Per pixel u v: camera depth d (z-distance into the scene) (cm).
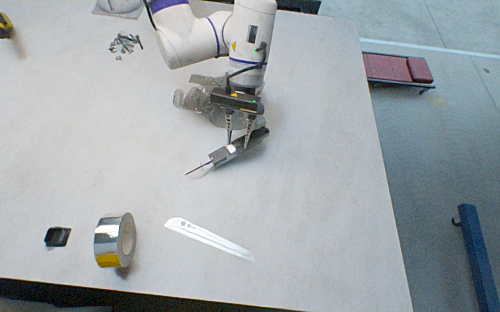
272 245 70.3
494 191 189.3
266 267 67.4
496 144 211.4
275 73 103.4
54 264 64.3
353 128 92.3
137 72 98.4
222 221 72.6
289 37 115.4
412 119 218.5
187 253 67.7
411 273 156.8
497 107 232.8
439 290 153.2
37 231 67.8
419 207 178.8
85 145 81.4
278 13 123.8
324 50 112.6
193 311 139.3
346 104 97.8
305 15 124.6
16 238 66.6
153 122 87.5
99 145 81.7
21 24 107.2
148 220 71.3
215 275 65.6
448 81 245.4
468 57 265.9
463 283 156.1
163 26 61.2
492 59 267.0
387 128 211.7
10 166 76.2
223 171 80.3
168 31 61.2
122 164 79.0
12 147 79.3
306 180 80.8
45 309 85.7
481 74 253.9
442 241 168.0
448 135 212.6
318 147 87.2
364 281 67.4
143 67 99.9
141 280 63.9
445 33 284.4
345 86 102.5
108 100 90.8
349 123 93.3
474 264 149.4
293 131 89.8
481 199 185.3
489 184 192.0
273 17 58.0
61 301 137.3
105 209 71.9
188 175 78.8
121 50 101.2
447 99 233.3
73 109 87.8
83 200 72.7
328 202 77.6
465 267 160.9
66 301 137.5
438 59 260.8
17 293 137.7
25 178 74.7
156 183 76.8
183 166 80.2
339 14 288.5
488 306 136.4
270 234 71.7
